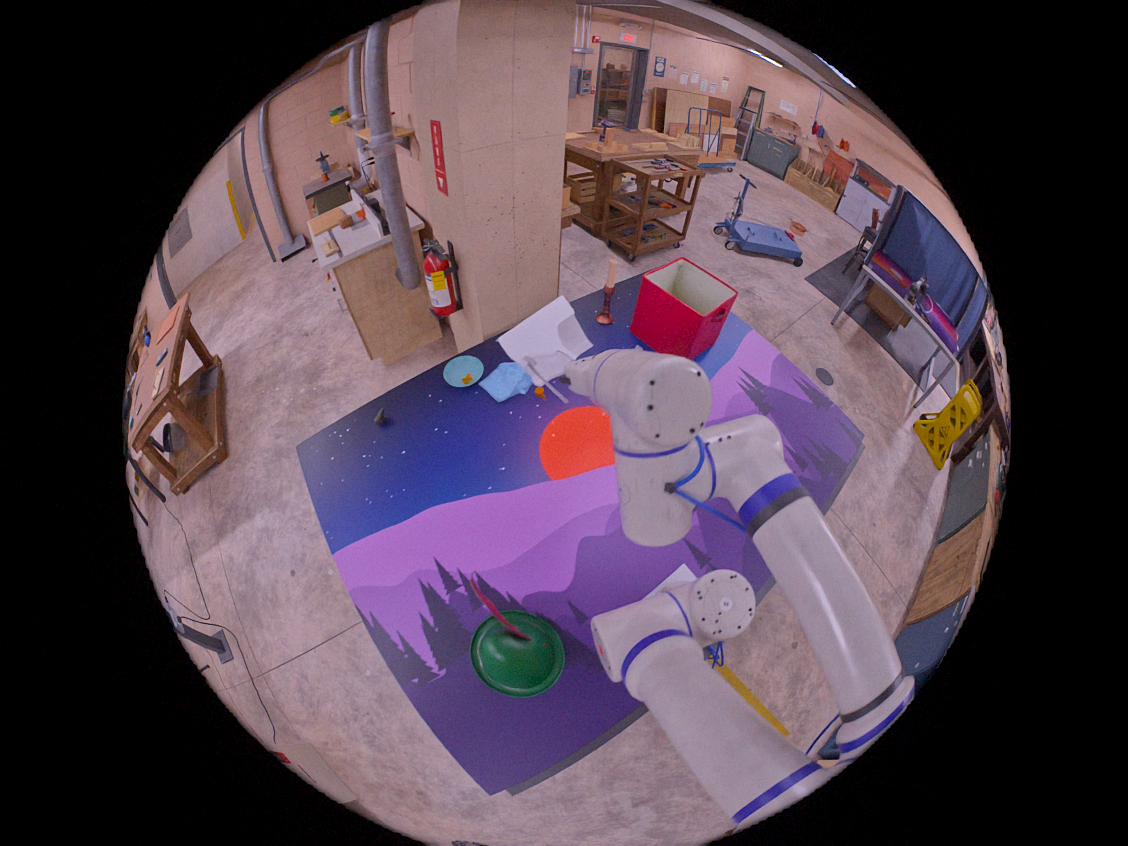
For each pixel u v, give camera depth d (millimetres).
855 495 1968
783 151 5118
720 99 4970
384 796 909
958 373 2948
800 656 1437
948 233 1673
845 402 2404
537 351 796
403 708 1257
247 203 3960
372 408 1235
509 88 807
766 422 499
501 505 1077
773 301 3011
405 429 1197
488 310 1500
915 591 1550
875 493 1976
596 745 715
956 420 1817
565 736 726
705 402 393
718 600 676
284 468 1864
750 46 2884
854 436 1288
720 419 1290
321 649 1346
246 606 1365
